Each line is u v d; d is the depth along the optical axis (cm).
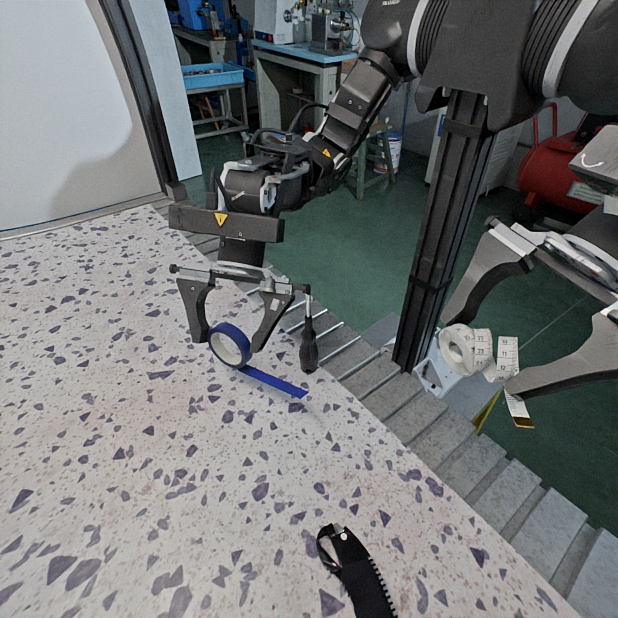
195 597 35.3
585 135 217.1
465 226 67.5
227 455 45.2
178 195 94.4
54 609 35.8
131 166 91.5
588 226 26.1
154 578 36.4
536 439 136.2
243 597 35.2
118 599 35.6
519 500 42.0
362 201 276.3
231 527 39.4
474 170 58.7
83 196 88.5
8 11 71.8
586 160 22.2
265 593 35.4
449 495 42.0
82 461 44.6
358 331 176.0
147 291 68.1
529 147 271.7
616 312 23.6
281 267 214.1
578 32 42.1
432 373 92.7
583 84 44.1
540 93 48.4
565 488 124.0
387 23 54.9
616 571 38.5
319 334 60.6
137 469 43.9
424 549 38.1
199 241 81.3
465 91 52.9
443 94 53.7
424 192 287.6
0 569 38.2
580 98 45.3
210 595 35.4
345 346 59.0
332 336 60.3
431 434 47.7
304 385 52.8
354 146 62.3
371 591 34.0
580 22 41.8
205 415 49.2
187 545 38.2
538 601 36.0
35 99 76.4
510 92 46.9
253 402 50.7
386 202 275.2
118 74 81.3
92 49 77.6
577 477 126.8
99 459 44.8
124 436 47.0
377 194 284.9
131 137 88.3
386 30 54.9
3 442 46.8
